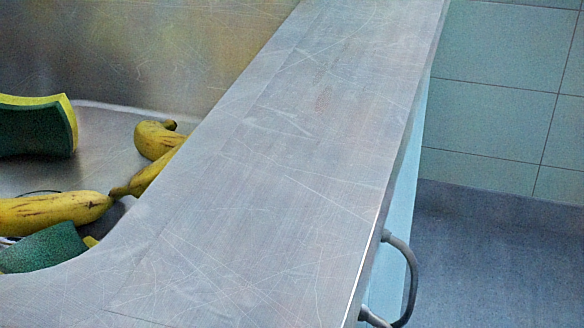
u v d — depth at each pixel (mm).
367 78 449
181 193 339
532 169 1579
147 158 650
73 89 809
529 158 1565
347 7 560
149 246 306
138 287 284
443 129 1591
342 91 433
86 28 758
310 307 274
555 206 1610
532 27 1388
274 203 333
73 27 763
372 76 451
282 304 276
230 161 365
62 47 780
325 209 329
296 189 343
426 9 555
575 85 1431
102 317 270
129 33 743
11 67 739
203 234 313
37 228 580
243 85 439
